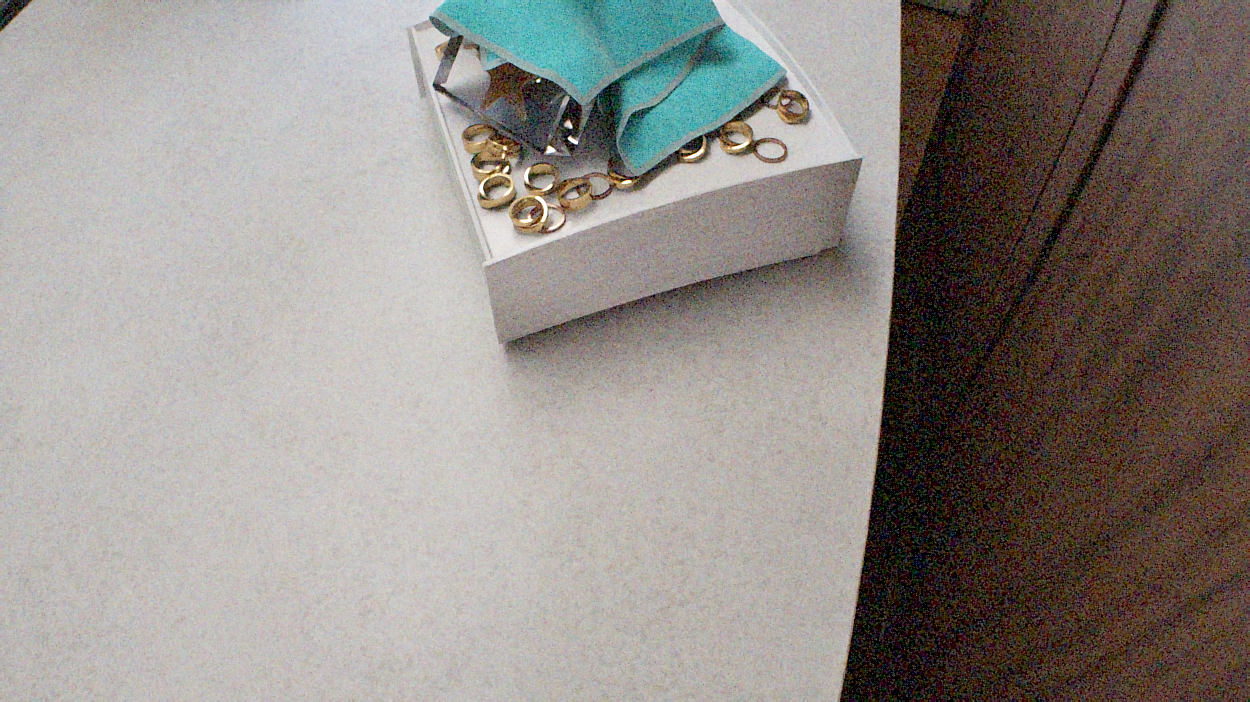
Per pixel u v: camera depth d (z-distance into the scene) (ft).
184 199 1.907
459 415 1.572
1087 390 1.566
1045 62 2.176
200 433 1.537
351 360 1.637
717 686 1.298
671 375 1.625
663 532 1.449
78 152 2.048
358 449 1.528
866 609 3.213
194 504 1.452
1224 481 0.949
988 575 1.932
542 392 1.602
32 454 1.493
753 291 1.741
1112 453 1.376
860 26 2.324
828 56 2.222
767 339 1.674
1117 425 1.379
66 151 2.056
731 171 1.578
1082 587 1.362
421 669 1.304
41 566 1.353
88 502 1.440
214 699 1.247
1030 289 2.092
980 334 2.475
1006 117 2.600
